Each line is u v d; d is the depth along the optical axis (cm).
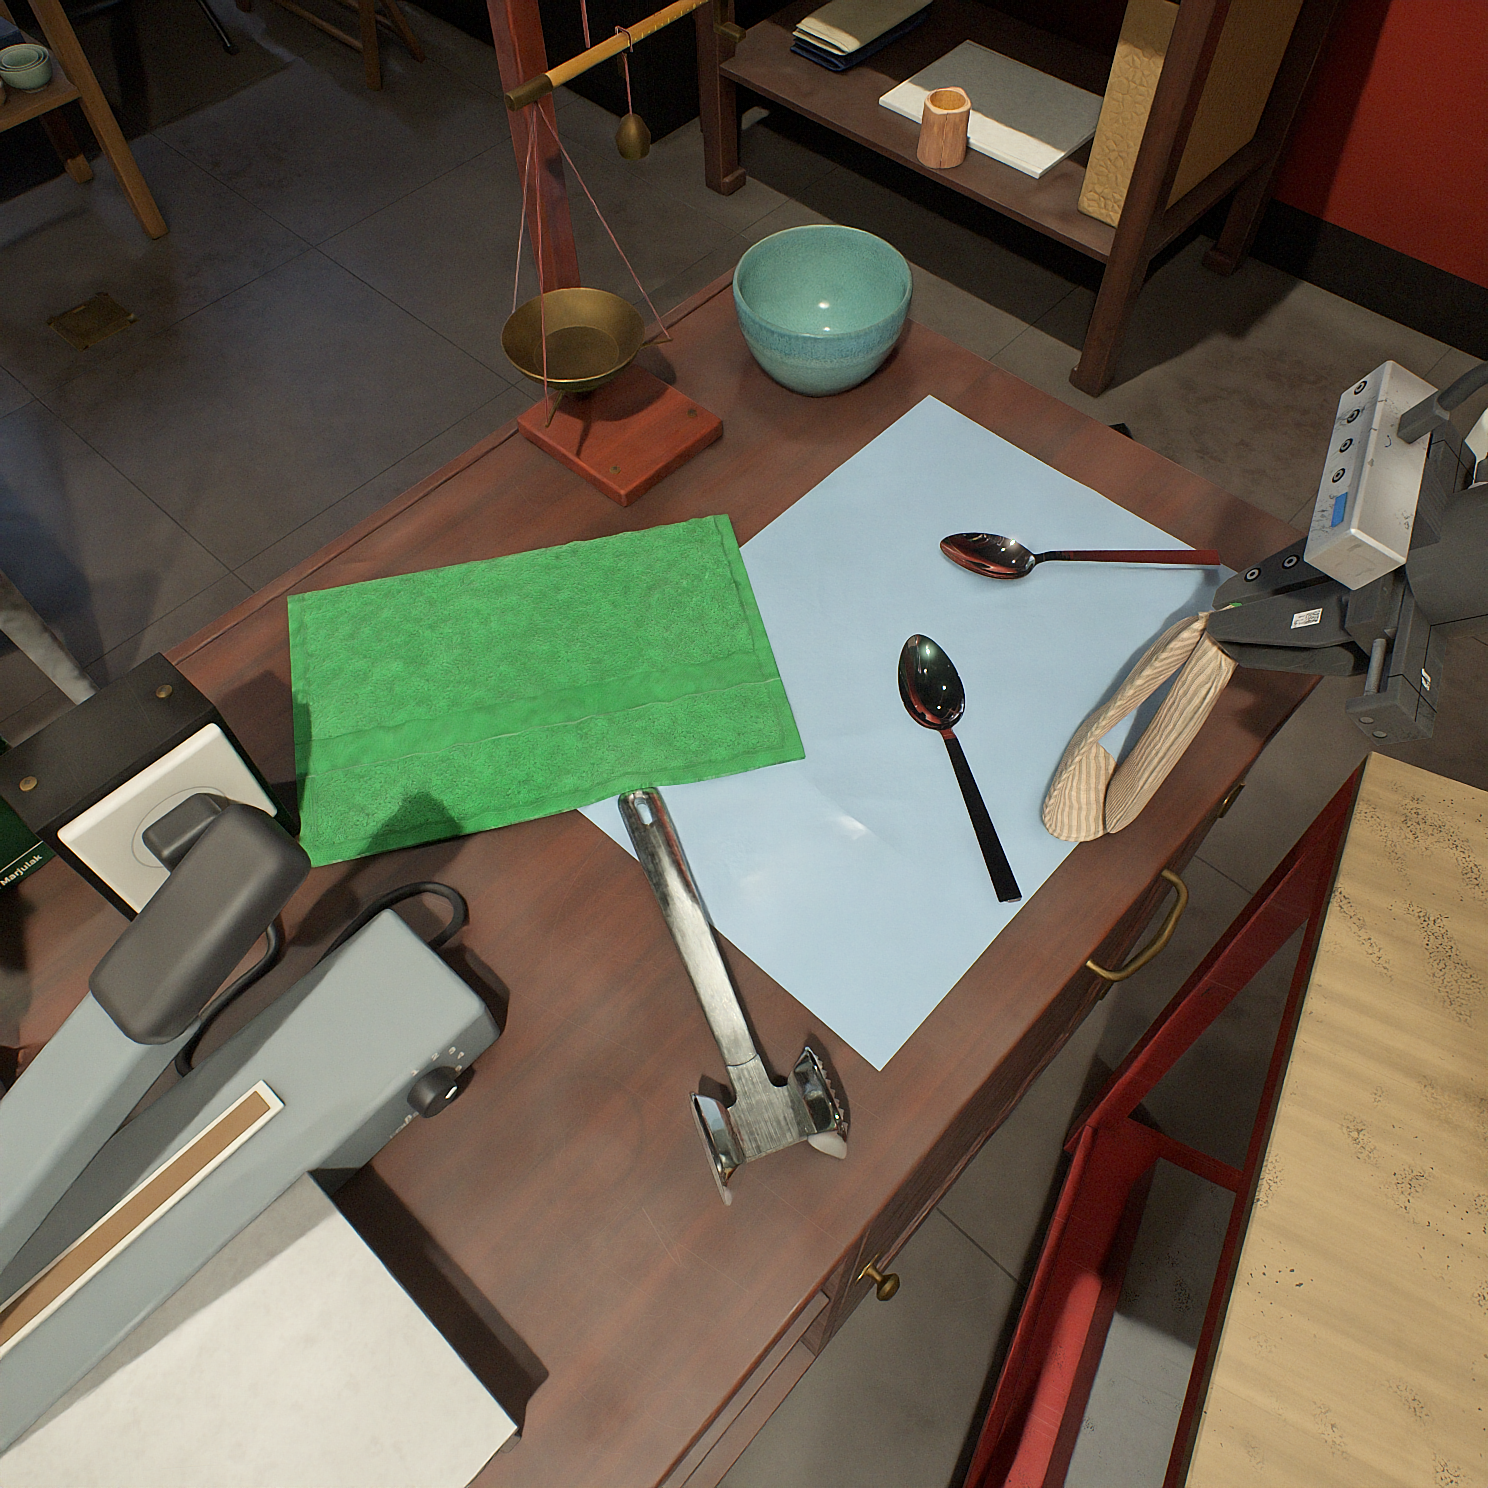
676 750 70.7
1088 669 74.5
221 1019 63.2
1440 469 50.6
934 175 207.0
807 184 249.4
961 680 74.1
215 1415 48.5
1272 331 221.5
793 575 79.0
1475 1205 57.8
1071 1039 149.4
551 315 77.1
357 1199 58.1
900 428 86.5
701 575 78.2
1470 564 45.6
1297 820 165.8
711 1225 57.1
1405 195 207.6
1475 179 198.9
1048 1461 112.5
